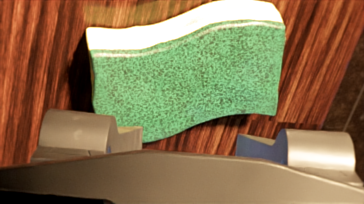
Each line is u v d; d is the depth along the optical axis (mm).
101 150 219
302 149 221
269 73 442
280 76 479
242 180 180
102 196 181
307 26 459
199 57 426
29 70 442
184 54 423
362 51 1665
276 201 181
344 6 455
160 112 445
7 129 466
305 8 450
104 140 219
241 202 181
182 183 180
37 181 180
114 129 230
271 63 438
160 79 431
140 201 181
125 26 436
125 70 423
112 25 434
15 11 417
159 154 179
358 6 456
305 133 225
